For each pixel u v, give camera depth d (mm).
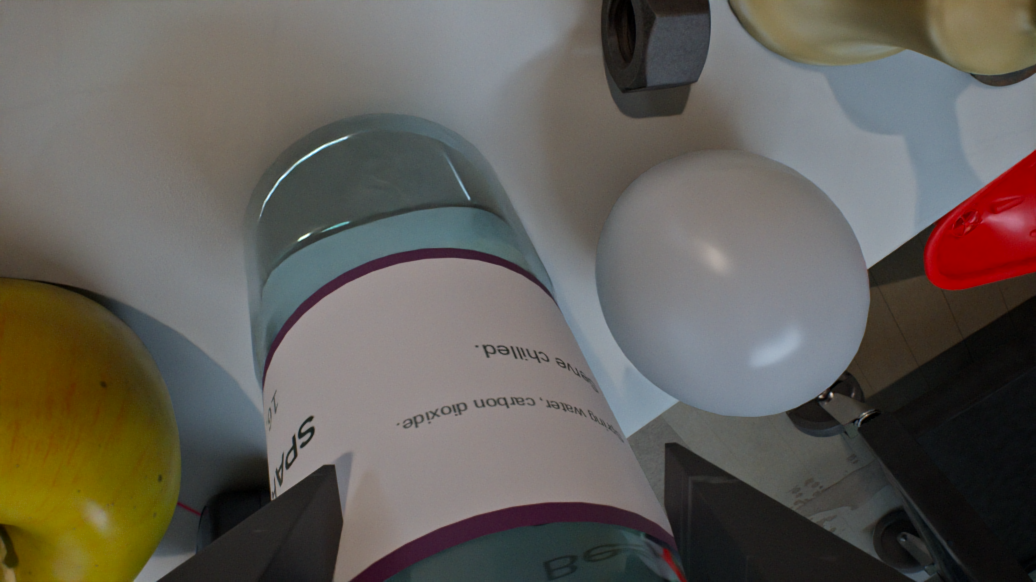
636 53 200
